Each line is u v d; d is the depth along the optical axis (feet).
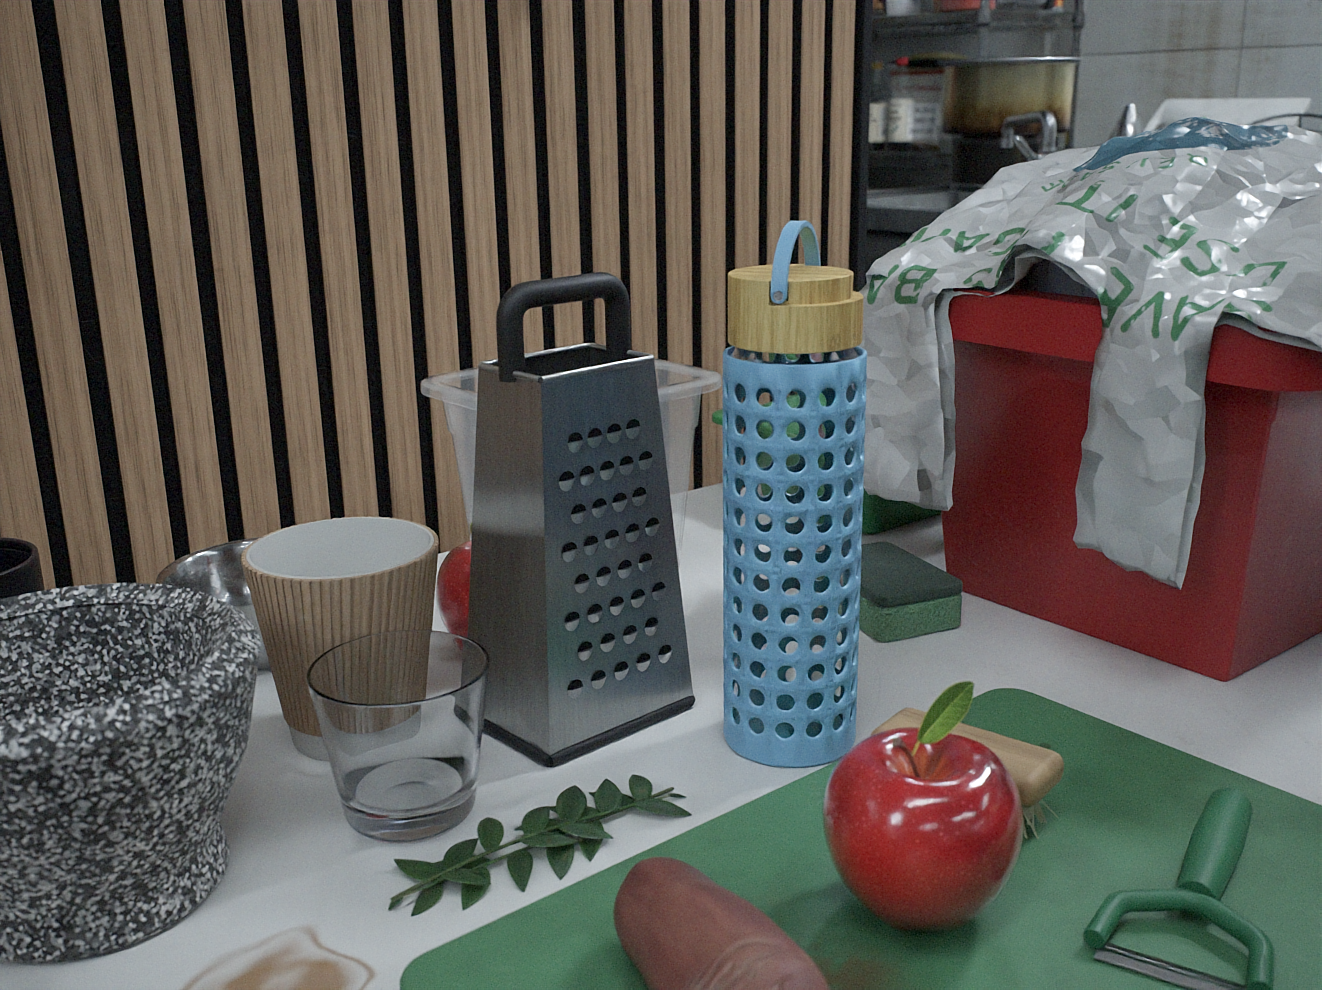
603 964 1.677
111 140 2.861
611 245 3.752
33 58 2.732
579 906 1.798
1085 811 2.008
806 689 2.184
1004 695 2.398
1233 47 11.424
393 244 3.330
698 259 3.987
